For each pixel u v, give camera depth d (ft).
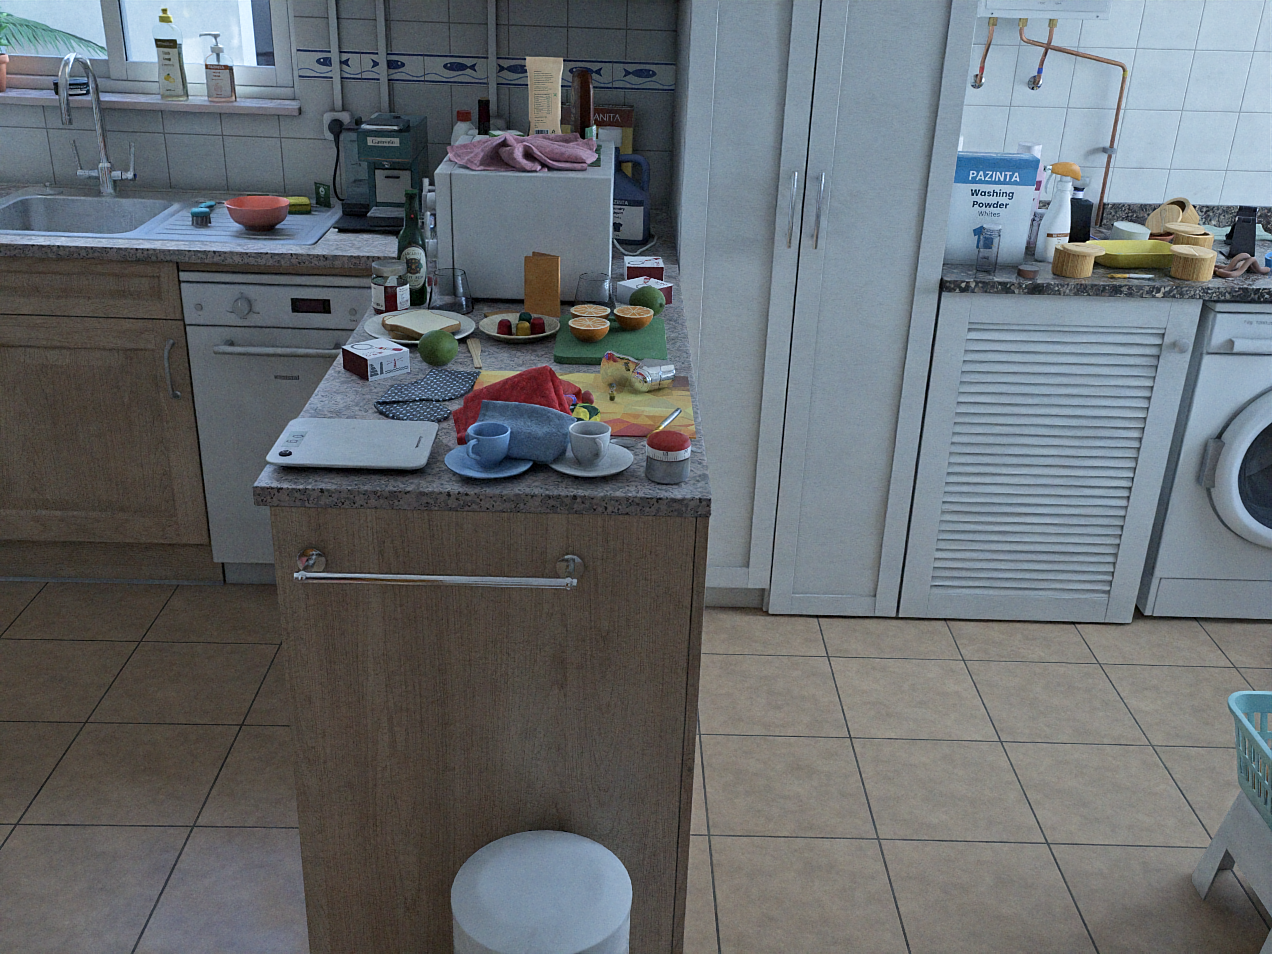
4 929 7.155
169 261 9.313
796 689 9.614
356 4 10.490
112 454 10.068
